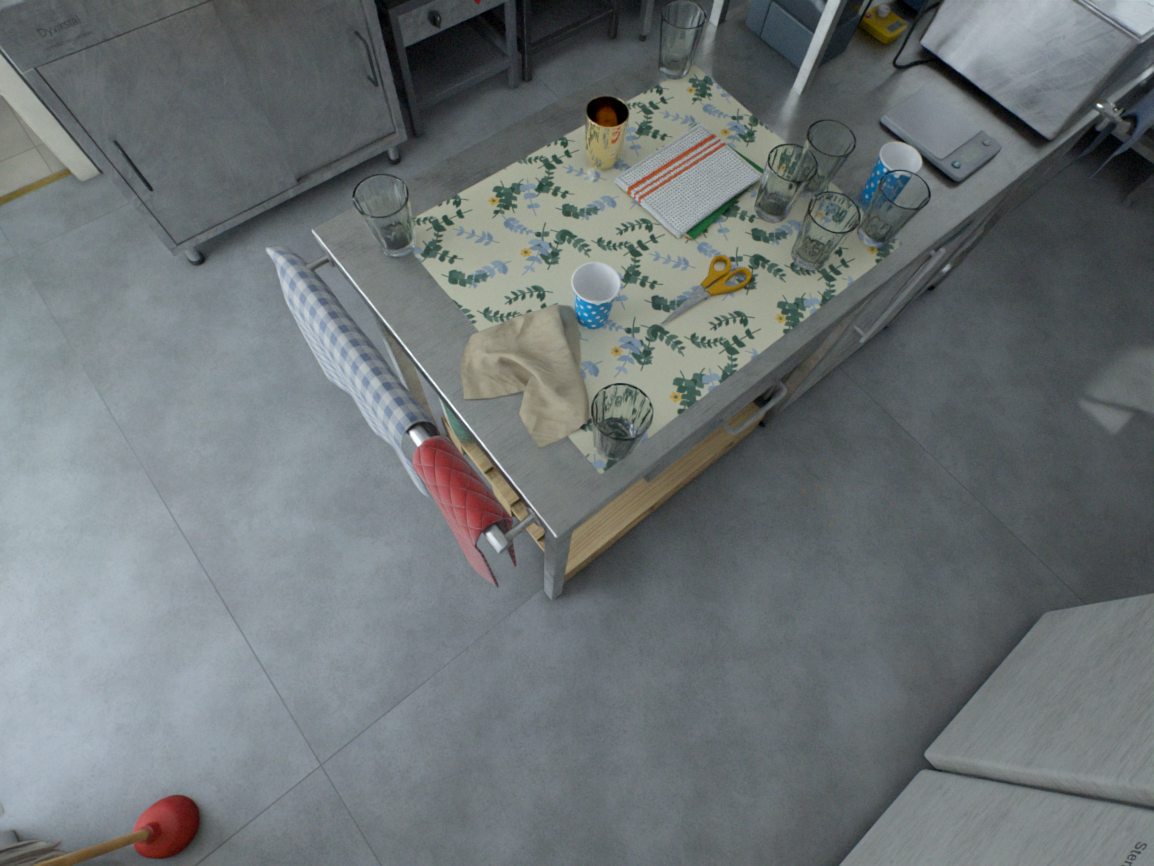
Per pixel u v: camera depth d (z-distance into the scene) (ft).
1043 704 4.602
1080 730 4.063
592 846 4.991
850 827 5.159
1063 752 4.005
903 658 5.709
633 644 5.604
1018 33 3.836
